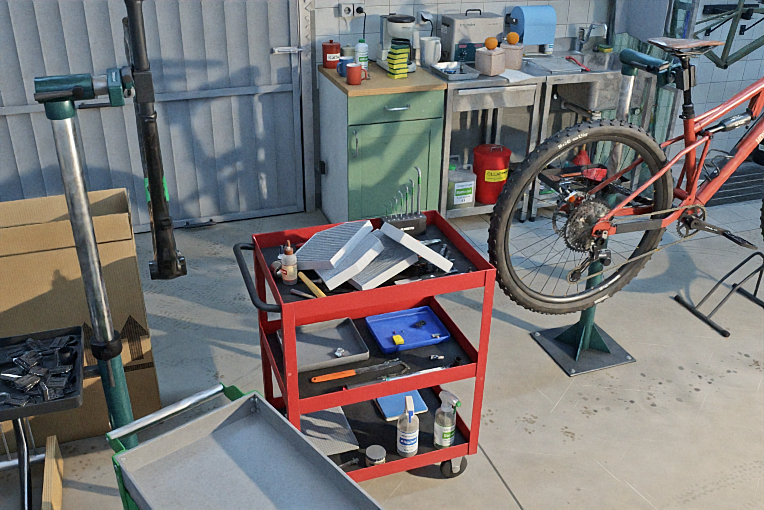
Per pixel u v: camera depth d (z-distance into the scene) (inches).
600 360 120.34
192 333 126.40
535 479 96.44
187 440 61.04
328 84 153.16
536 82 152.89
